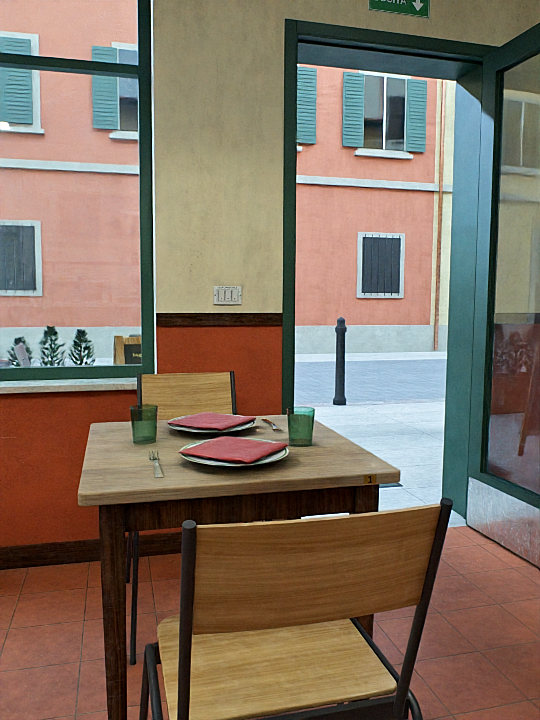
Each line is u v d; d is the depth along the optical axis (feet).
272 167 8.552
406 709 3.350
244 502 4.298
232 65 8.271
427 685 5.740
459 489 10.343
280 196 8.623
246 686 3.389
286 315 8.794
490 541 9.226
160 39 8.002
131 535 7.552
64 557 8.341
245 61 8.309
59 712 5.325
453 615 7.037
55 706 5.404
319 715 3.214
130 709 5.378
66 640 6.470
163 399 7.606
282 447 4.694
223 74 8.253
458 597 7.469
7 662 6.058
